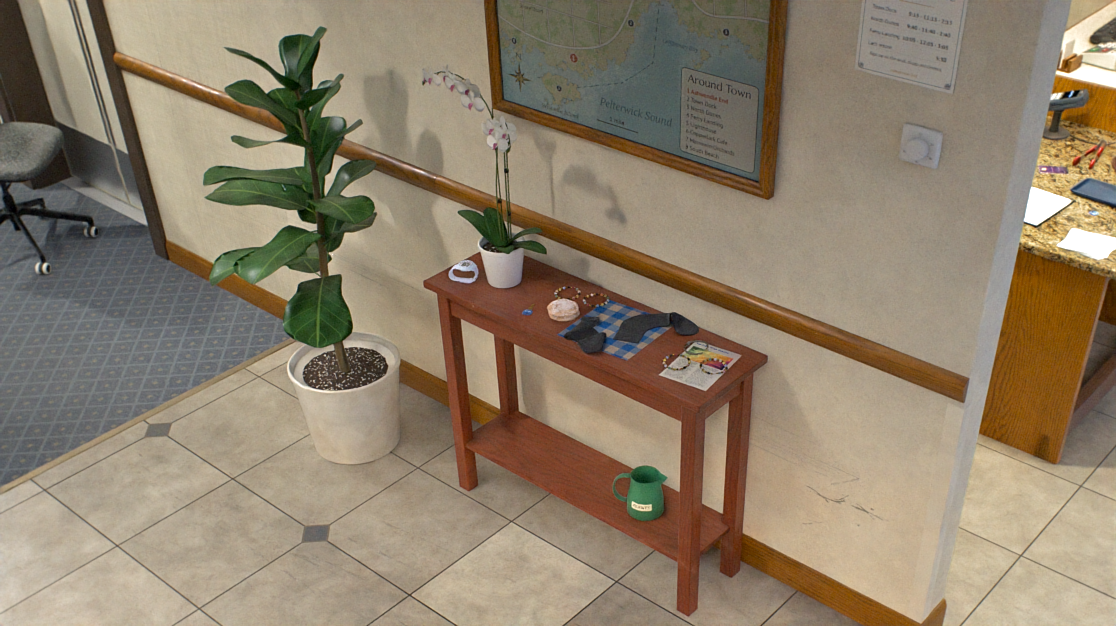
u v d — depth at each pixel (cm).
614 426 363.5
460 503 375.6
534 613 337.3
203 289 483.7
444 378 412.0
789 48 260.2
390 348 391.3
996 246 250.8
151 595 345.7
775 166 276.5
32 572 354.3
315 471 389.6
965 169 246.8
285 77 321.6
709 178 287.9
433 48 334.8
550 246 342.8
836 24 250.0
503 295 329.4
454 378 353.9
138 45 438.1
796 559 338.7
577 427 375.9
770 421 318.9
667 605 338.8
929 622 320.9
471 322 336.2
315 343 342.0
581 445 367.0
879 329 280.8
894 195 260.8
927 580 309.2
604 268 332.5
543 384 376.7
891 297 274.2
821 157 268.3
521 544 360.1
